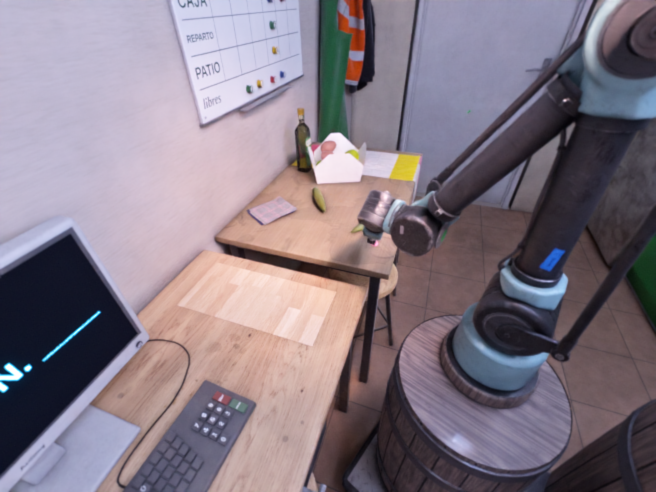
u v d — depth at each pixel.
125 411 0.662
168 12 0.784
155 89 0.792
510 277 0.535
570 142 0.405
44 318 0.470
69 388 0.530
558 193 0.432
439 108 2.363
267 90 1.265
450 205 0.542
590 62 0.335
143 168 0.805
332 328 0.815
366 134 2.619
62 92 0.602
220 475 0.569
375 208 0.652
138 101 0.755
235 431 0.612
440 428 0.620
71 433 0.619
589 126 0.371
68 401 0.533
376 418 1.337
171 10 0.786
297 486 0.554
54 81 0.586
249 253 1.415
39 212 0.605
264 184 1.420
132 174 0.778
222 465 0.581
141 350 0.777
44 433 0.505
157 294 0.937
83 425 0.631
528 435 0.606
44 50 0.562
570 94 0.369
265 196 1.347
